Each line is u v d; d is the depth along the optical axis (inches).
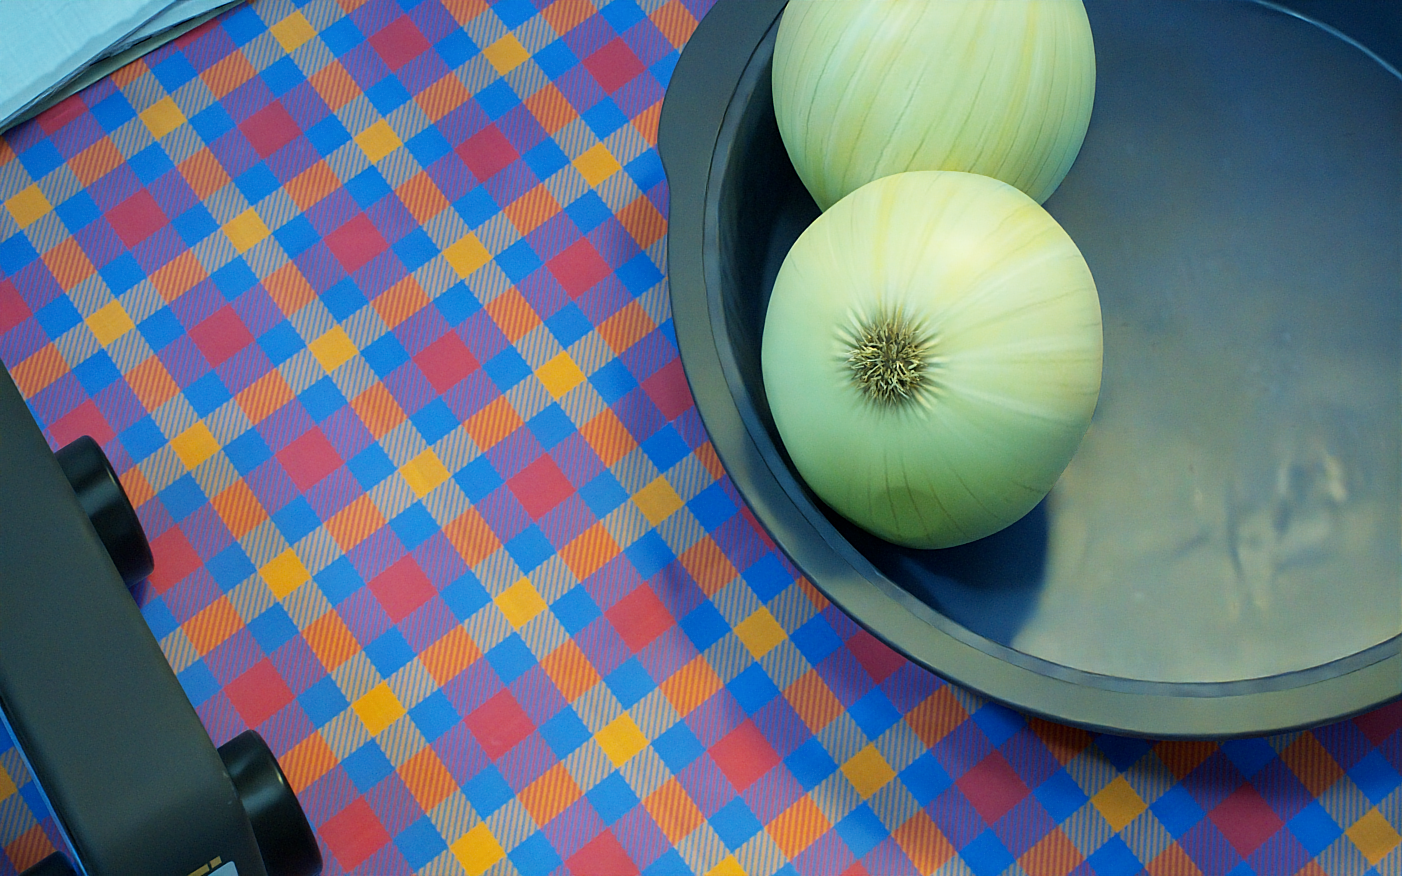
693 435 33.16
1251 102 34.97
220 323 34.05
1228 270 33.89
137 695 27.40
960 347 29.44
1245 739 31.23
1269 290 33.75
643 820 31.01
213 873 27.45
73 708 27.36
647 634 32.02
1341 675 29.76
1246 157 34.61
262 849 29.59
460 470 33.05
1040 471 30.43
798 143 32.31
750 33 33.73
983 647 30.08
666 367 33.59
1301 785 30.97
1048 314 29.77
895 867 30.68
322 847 30.99
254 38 35.95
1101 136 34.81
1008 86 31.29
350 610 32.27
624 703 31.65
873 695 31.60
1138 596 31.99
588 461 33.05
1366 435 32.83
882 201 30.17
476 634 32.09
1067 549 32.28
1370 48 35.21
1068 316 29.96
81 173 35.09
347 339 33.90
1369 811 30.81
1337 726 31.27
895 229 29.83
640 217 34.55
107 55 35.66
